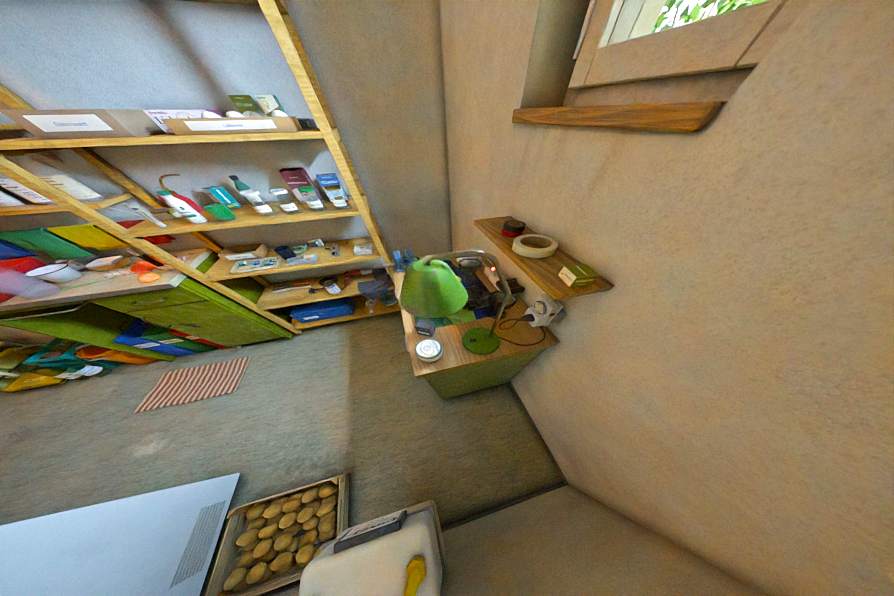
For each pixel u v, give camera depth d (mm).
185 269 995
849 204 182
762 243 232
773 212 219
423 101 911
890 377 189
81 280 983
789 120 195
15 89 655
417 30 748
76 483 1022
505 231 578
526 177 570
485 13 521
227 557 813
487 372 877
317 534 865
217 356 1554
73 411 1275
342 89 824
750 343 265
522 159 562
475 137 766
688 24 289
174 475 1040
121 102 723
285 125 687
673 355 357
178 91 733
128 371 1472
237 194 1032
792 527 283
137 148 823
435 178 1202
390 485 1001
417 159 1096
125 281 972
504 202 718
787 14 225
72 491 1000
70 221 962
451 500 959
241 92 769
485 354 628
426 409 1256
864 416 207
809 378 231
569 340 617
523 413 1231
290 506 894
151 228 849
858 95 166
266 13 500
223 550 806
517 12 434
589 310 506
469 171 910
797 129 193
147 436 1169
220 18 639
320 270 1564
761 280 241
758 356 262
